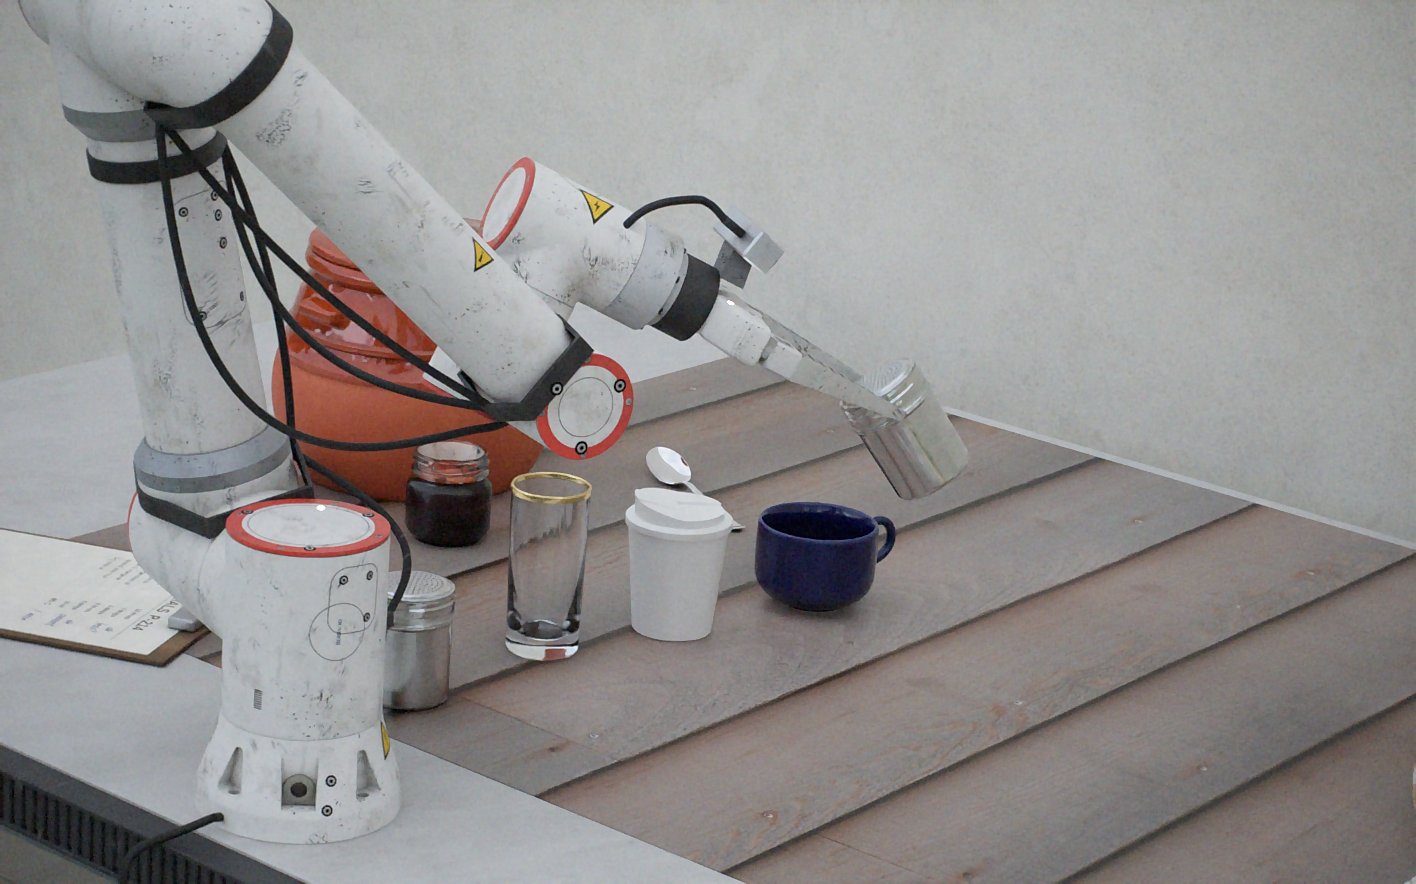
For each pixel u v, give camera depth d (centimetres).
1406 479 337.8
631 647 279.8
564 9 397.7
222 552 240.8
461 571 294.3
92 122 233.8
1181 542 316.2
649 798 250.4
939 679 278.0
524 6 401.6
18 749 251.1
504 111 406.9
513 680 270.8
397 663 261.6
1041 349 363.2
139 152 235.2
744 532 309.8
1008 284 364.4
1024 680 279.2
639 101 392.9
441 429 306.3
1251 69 340.3
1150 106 348.7
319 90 226.5
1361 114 333.3
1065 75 354.6
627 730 262.6
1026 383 365.3
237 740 239.3
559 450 242.9
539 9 400.2
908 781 257.1
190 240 238.4
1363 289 336.9
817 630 286.8
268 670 236.6
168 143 235.4
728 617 288.2
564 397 241.8
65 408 330.7
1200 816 254.8
